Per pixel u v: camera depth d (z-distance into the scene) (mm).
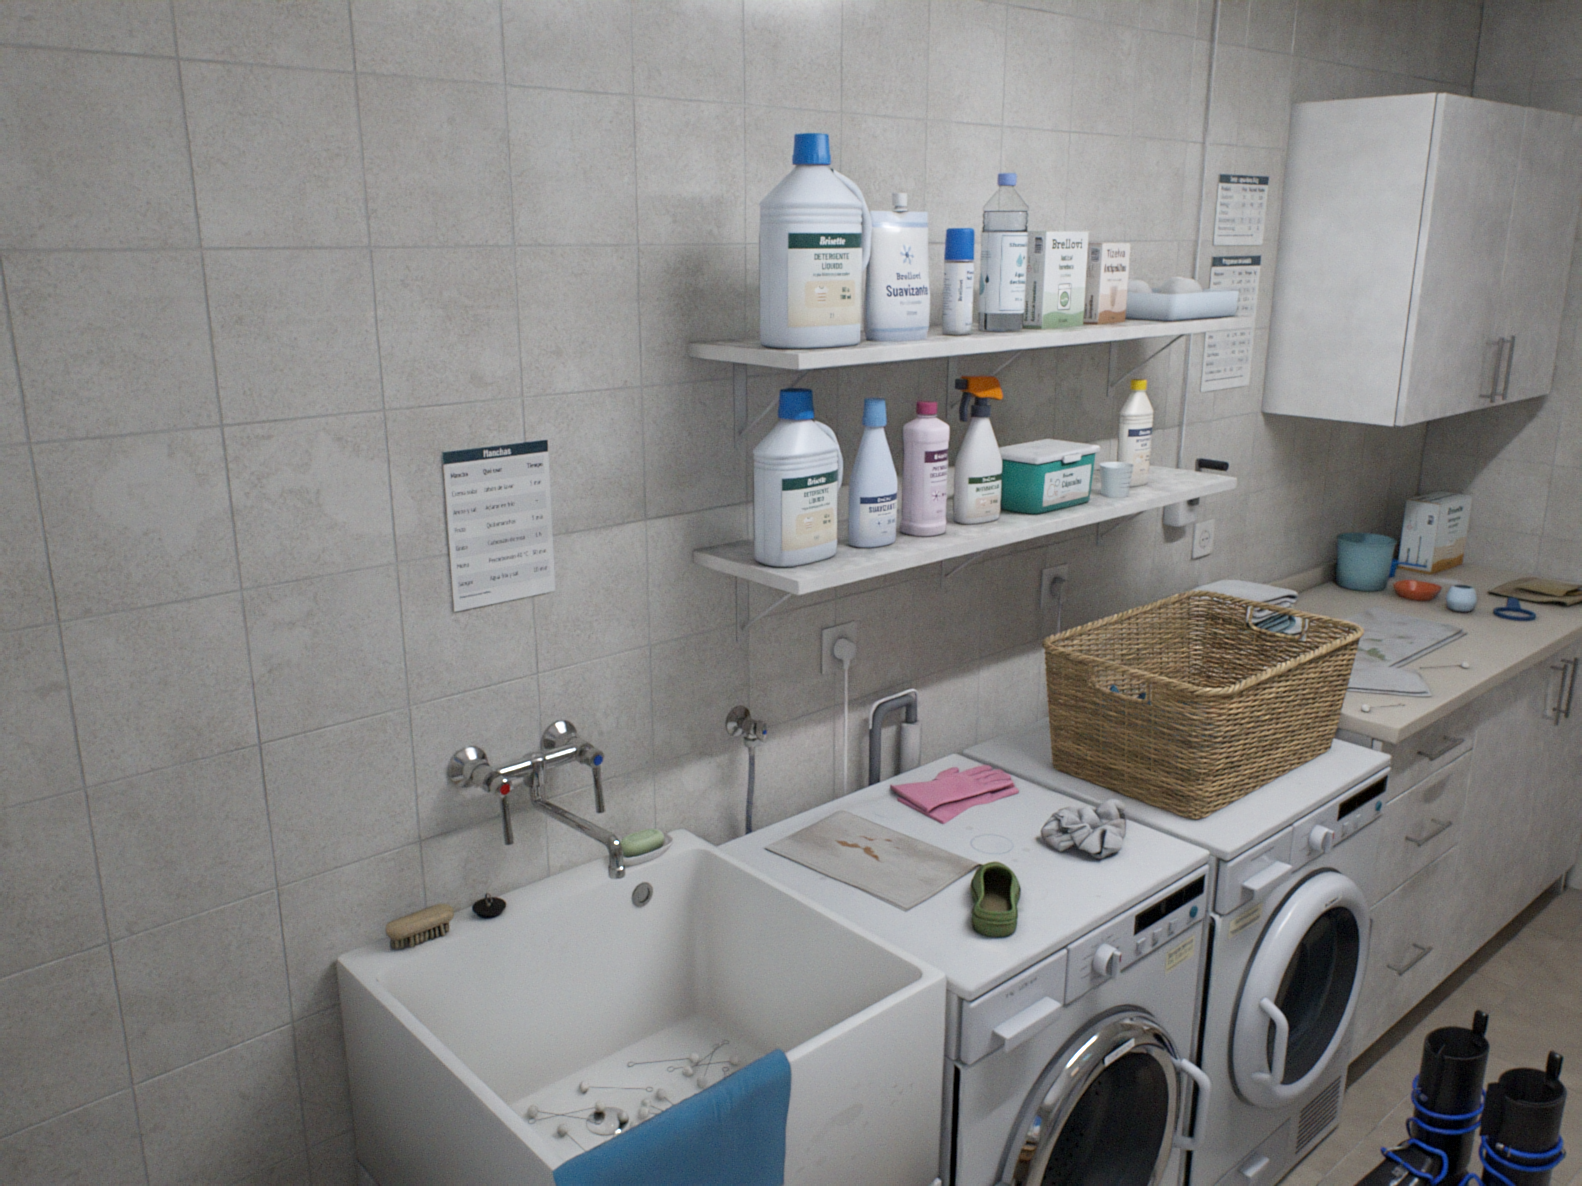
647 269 1859
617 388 1868
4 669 1407
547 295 1760
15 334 1351
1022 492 2261
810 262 1782
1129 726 2247
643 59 1785
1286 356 3046
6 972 1472
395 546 1686
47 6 1311
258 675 1598
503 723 1852
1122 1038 1940
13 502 1381
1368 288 2876
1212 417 2977
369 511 1651
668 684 2044
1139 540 2875
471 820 1849
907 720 2418
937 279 2268
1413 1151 2456
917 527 2099
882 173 2129
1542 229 3186
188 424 1483
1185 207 2732
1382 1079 2875
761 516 1903
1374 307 2873
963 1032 1744
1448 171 2770
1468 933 3121
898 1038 1649
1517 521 3647
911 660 2433
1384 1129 2715
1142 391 2479
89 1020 1545
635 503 1929
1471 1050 2473
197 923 1610
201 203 1445
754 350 1821
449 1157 1550
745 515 2080
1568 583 3376
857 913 1905
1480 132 2837
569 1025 1945
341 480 1618
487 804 1862
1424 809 2749
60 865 1487
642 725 2025
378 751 1728
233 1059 1679
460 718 1803
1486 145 2871
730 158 1918
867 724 2384
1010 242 2073
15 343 1352
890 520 2035
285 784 1650
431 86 1593
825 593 2240
